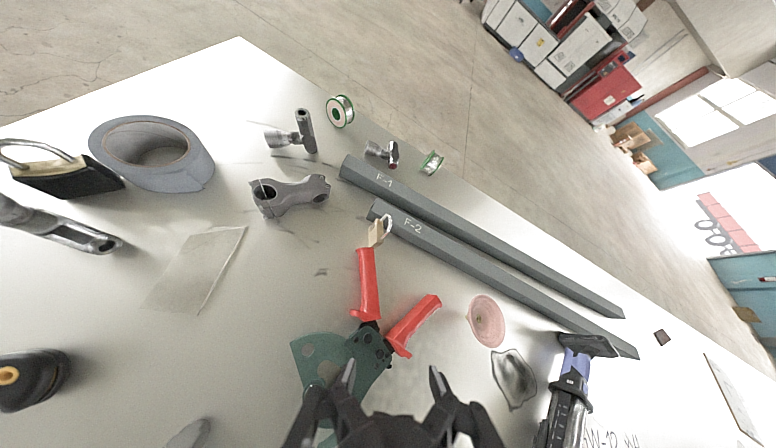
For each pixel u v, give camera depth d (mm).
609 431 416
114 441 167
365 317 262
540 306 437
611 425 426
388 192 382
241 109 353
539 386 385
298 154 366
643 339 652
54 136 230
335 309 285
